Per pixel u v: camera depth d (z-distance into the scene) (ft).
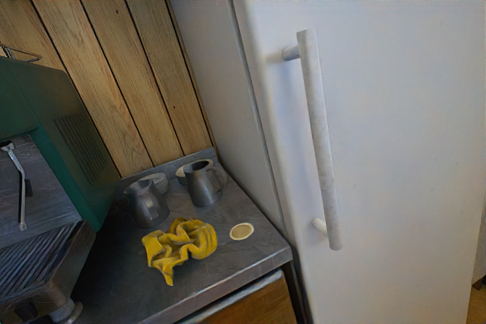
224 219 1.821
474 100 1.626
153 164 2.893
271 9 0.971
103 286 1.470
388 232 1.678
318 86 0.920
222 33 1.308
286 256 1.402
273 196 1.510
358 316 1.831
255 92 1.167
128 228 2.064
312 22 1.050
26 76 1.461
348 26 1.120
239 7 0.996
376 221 1.595
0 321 1.018
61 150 1.542
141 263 1.584
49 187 1.481
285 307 1.492
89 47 2.360
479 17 1.424
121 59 2.481
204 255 1.468
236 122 1.706
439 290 2.214
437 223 1.882
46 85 1.681
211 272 1.355
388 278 1.840
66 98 1.948
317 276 1.528
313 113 0.967
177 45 2.636
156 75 2.641
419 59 1.340
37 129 1.398
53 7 2.186
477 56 1.513
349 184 1.407
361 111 1.289
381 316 1.958
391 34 1.223
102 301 1.358
